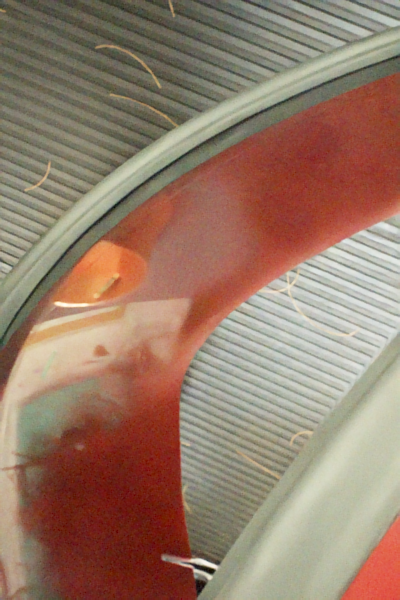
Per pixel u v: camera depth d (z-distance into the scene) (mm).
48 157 384
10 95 370
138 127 357
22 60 356
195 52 326
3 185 404
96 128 365
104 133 365
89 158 376
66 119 367
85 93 355
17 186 401
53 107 366
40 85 361
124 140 363
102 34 335
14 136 383
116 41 335
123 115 356
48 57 351
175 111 346
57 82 357
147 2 320
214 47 322
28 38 349
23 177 397
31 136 380
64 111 365
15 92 368
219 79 330
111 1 325
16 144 386
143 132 357
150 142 359
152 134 356
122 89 348
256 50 317
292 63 315
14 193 405
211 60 326
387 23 294
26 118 375
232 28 315
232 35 316
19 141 384
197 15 316
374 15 294
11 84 366
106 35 335
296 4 301
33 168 391
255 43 315
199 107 340
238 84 328
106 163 374
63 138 374
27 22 344
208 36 320
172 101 343
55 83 358
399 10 289
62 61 350
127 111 354
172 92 341
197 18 317
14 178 399
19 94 368
